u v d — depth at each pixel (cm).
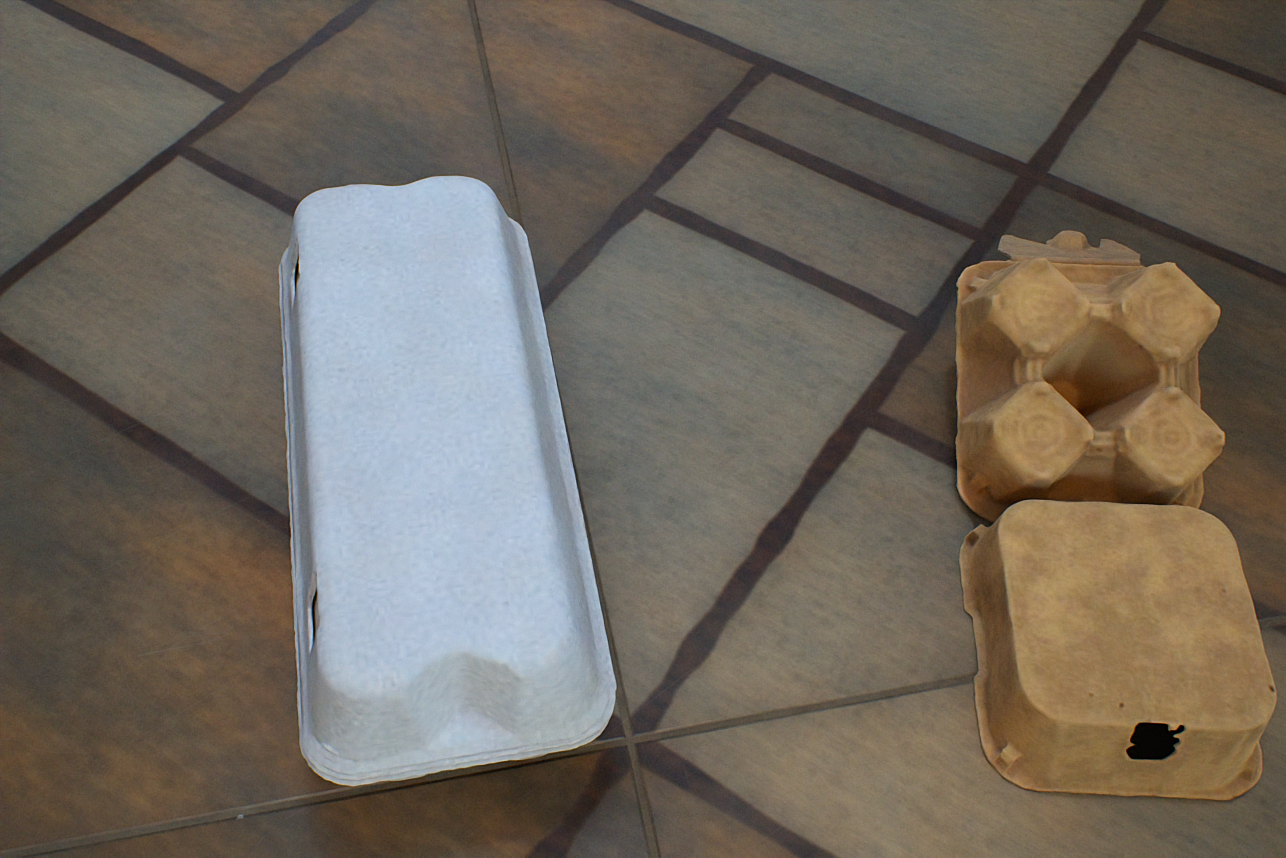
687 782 48.4
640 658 51.3
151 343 60.3
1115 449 52.7
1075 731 46.4
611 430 57.8
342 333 50.4
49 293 62.0
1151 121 70.3
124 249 63.7
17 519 54.6
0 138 68.2
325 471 46.7
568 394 58.9
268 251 63.8
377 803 47.8
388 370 49.4
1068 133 69.6
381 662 42.4
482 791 48.1
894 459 57.1
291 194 66.1
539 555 44.8
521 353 50.4
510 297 52.0
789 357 60.3
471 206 54.6
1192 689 46.8
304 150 68.0
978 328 54.5
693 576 53.5
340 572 44.3
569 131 69.1
